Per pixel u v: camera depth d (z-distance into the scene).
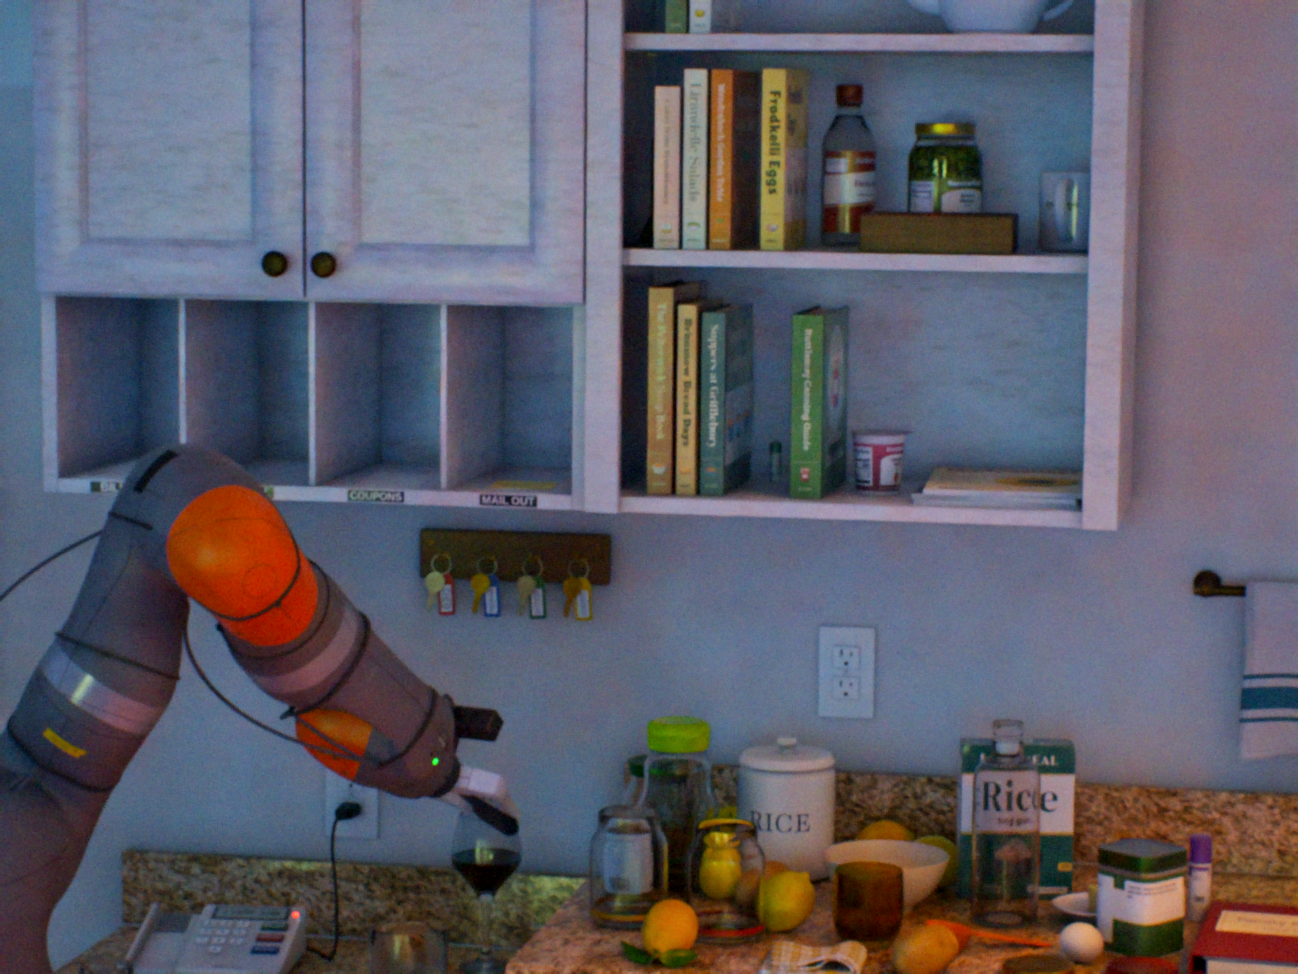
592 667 4.072
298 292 3.759
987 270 3.627
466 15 3.688
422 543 4.083
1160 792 3.921
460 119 3.703
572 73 3.664
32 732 3.283
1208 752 3.926
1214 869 3.918
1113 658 3.936
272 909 4.061
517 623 4.086
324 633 3.352
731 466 3.789
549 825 4.107
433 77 3.704
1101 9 3.537
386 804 4.149
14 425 4.195
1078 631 3.941
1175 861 3.503
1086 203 3.719
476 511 4.080
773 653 4.022
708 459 3.743
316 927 4.164
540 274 3.697
